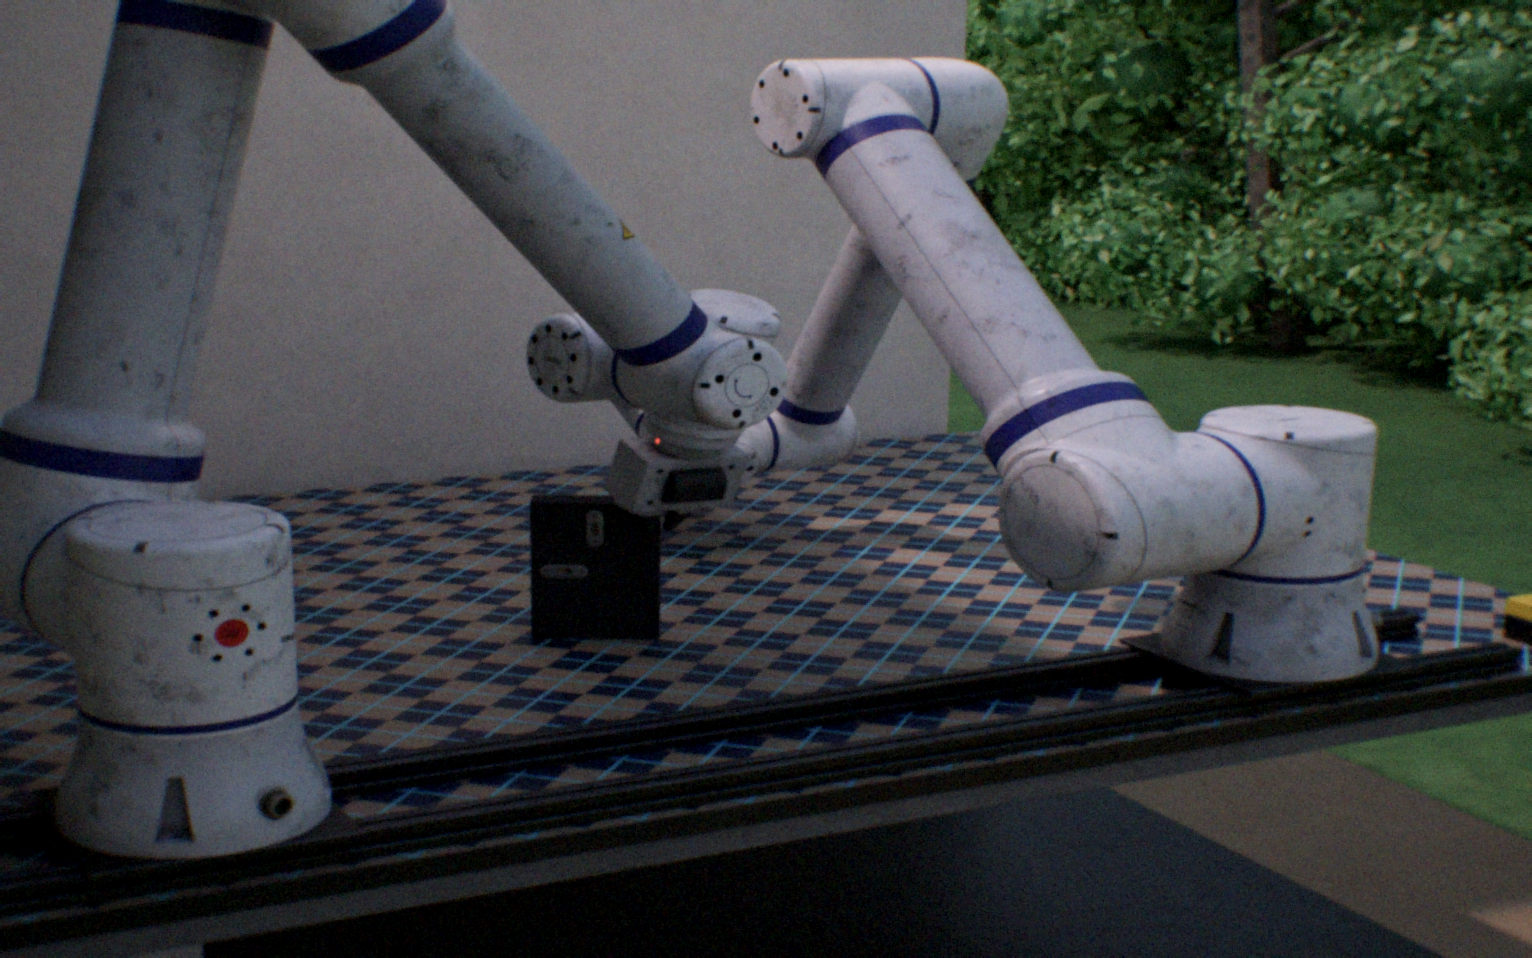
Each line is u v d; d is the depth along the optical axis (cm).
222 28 173.2
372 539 272.2
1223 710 207.4
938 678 211.3
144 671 162.1
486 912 278.4
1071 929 275.1
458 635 232.2
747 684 216.9
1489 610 245.8
